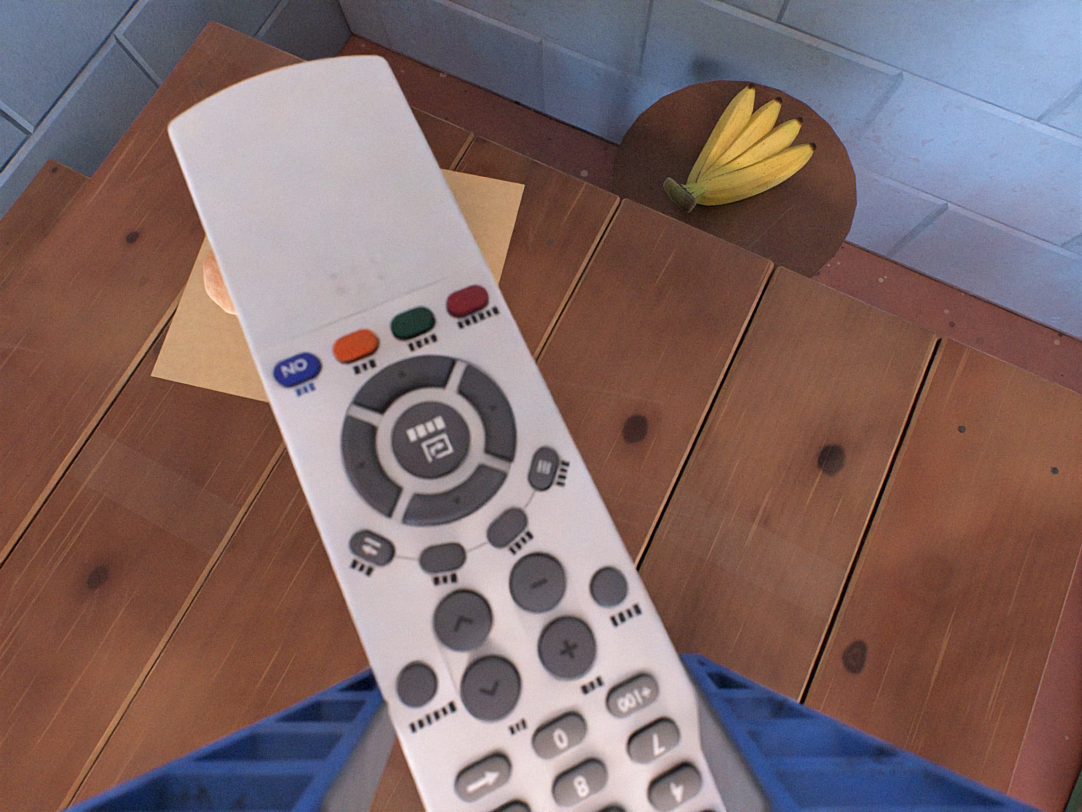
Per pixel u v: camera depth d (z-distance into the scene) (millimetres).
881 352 403
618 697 104
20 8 784
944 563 371
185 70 467
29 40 809
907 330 406
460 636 105
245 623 371
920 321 1194
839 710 353
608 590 108
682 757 104
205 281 380
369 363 117
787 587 369
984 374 399
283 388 115
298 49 1251
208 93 462
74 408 405
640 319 412
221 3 1045
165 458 397
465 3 1133
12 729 360
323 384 116
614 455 390
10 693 365
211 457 396
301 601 373
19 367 413
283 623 371
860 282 1216
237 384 406
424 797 100
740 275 418
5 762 356
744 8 886
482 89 1348
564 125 1316
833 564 372
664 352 406
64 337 418
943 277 1198
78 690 364
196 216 437
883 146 988
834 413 394
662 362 404
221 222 123
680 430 393
